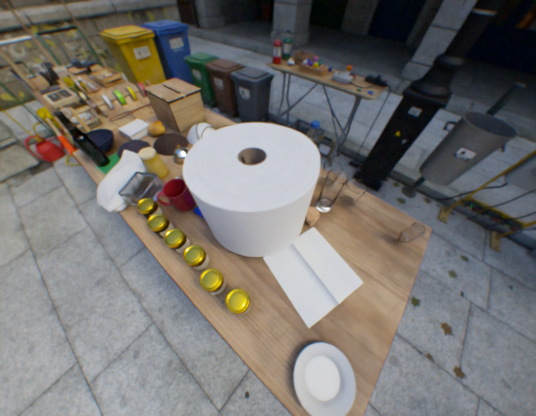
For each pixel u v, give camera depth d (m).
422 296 1.273
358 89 1.362
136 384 0.979
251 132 0.492
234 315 0.459
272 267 0.531
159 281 1.308
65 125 0.604
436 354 1.077
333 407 0.351
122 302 1.220
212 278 0.447
